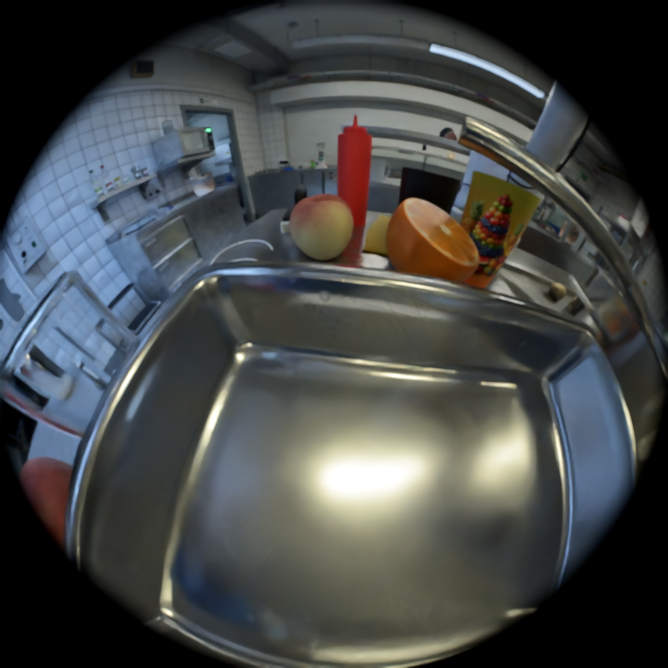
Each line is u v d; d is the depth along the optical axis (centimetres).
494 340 9.4
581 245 96.1
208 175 124.4
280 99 161.5
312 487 8.1
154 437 6.3
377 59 96.0
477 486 7.1
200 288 9.4
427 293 8.4
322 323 11.1
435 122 169.8
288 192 267.8
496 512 5.8
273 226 31.5
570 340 7.5
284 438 9.8
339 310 10.3
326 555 5.7
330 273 9.0
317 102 179.0
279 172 237.9
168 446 7.0
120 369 5.5
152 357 6.7
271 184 257.8
